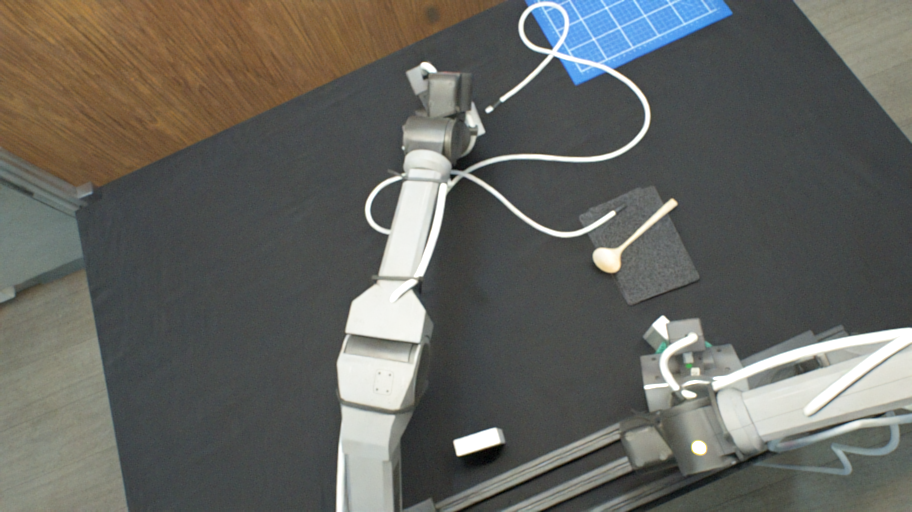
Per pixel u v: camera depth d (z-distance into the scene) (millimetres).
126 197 1081
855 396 438
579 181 947
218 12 869
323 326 939
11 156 945
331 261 973
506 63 1041
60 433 1730
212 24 883
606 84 995
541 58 1032
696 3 1013
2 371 1827
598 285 888
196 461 903
